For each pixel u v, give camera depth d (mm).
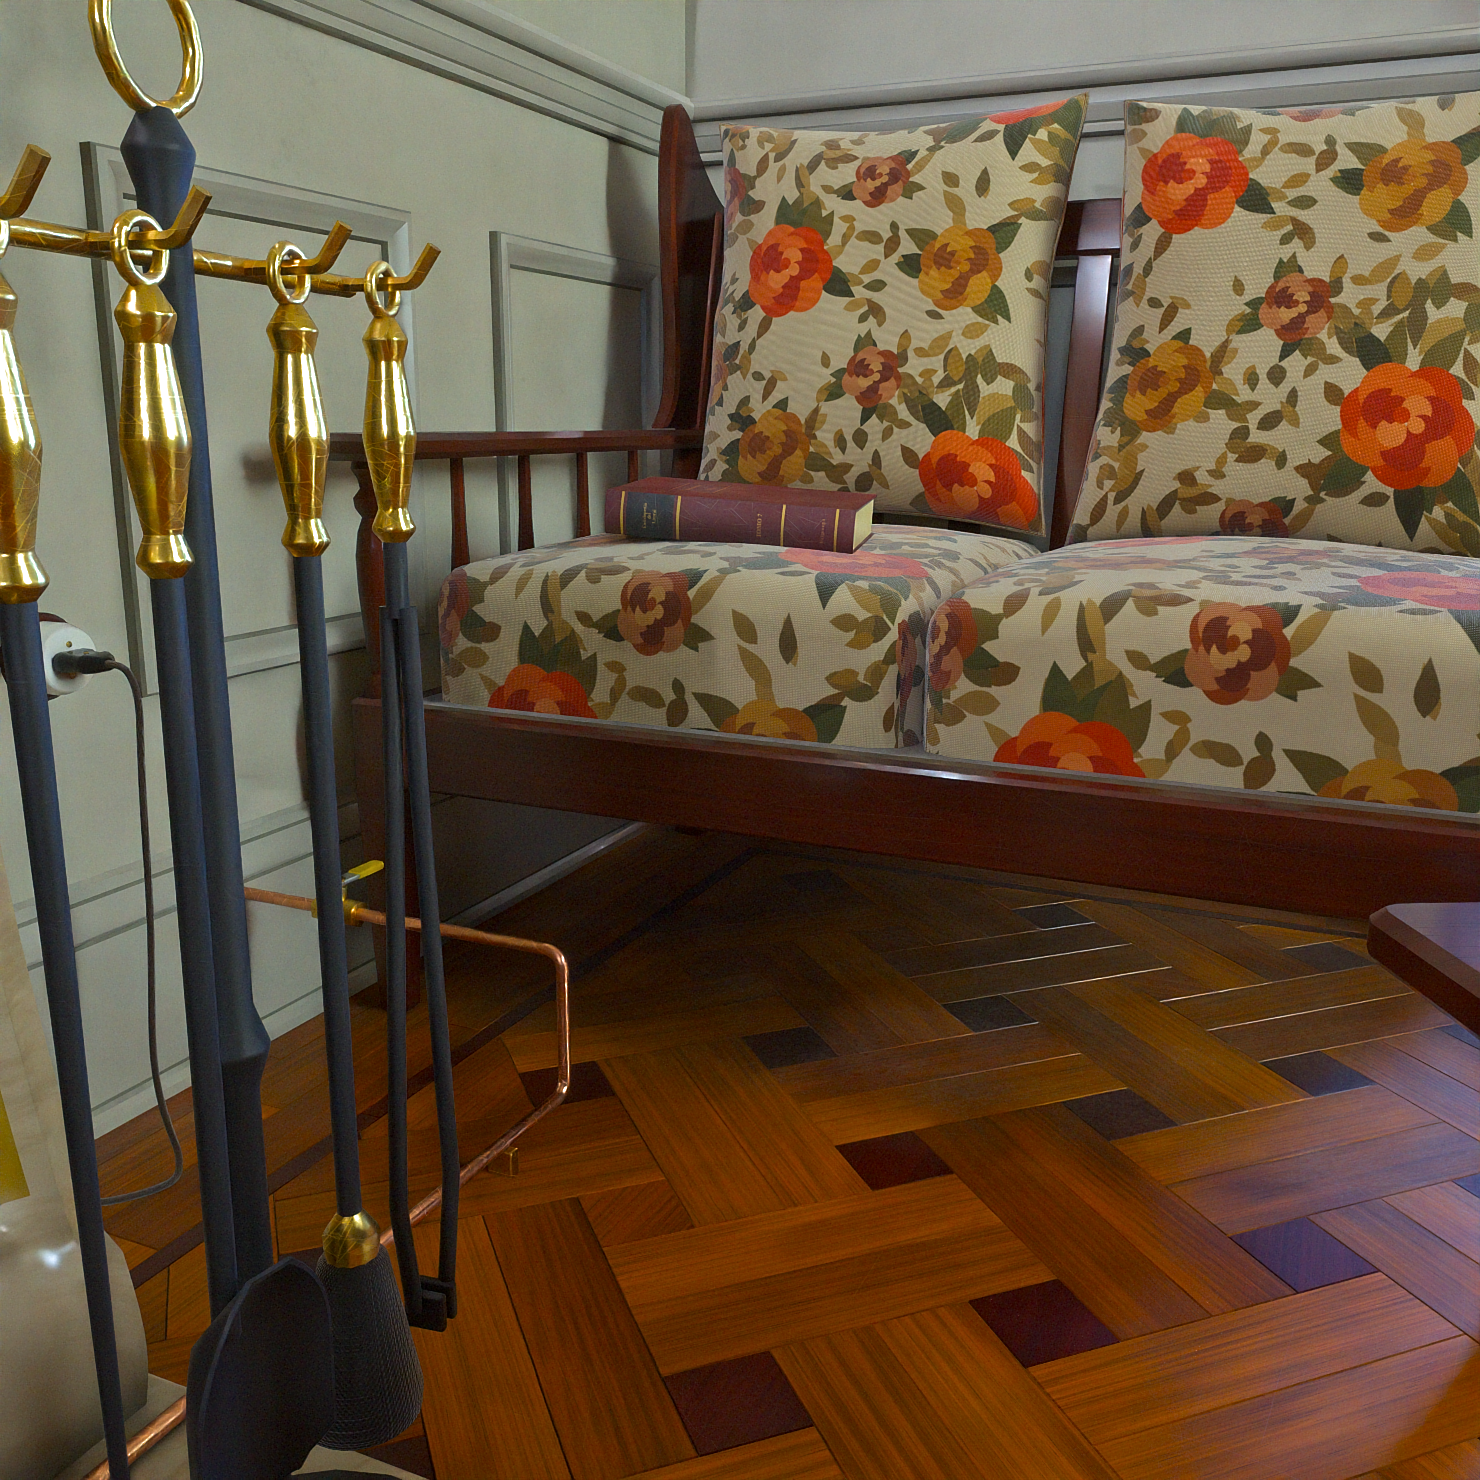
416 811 699
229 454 1302
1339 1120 1243
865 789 1172
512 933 1680
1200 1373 912
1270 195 1519
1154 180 1585
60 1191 806
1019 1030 1422
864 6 1921
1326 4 1695
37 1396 768
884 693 1205
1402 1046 1391
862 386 1700
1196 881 1072
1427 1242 1059
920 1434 855
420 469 1542
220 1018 601
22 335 1092
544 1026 1424
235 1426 610
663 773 1250
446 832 1648
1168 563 1237
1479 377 1451
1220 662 1078
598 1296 987
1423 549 1515
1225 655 1076
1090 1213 1095
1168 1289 999
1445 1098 1285
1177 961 1606
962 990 1520
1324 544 1342
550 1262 1026
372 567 1341
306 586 599
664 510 1378
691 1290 994
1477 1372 915
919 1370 913
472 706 1379
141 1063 1251
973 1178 1144
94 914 1189
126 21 1152
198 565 558
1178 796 1073
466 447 1388
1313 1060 1359
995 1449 843
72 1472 793
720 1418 868
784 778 1201
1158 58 1764
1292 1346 939
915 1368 915
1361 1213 1097
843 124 1949
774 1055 1362
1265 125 1539
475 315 1633
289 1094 1278
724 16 2005
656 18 1953
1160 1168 1161
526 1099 1271
